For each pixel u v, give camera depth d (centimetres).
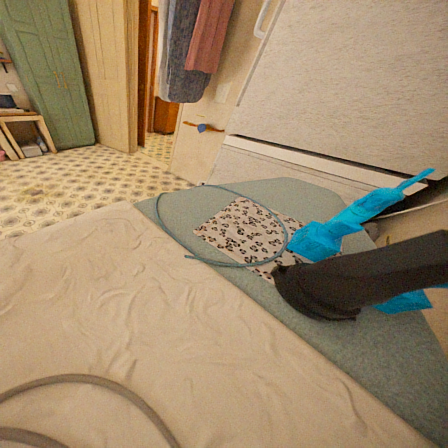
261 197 32.6
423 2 30.4
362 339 14.3
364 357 13.3
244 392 11.2
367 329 14.9
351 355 13.3
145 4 164.2
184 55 92.1
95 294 15.7
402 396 11.6
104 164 215.3
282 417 10.4
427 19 30.8
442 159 36.3
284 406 10.8
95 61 190.2
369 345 14.0
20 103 209.7
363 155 44.3
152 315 14.5
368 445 9.7
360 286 11.7
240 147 67.1
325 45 40.4
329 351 13.5
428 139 36.4
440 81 32.6
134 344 12.8
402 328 15.2
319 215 28.9
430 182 49.9
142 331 13.6
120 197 156.1
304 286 15.3
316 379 11.8
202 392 11.0
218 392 11.1
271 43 46.9
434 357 13.6
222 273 18.6
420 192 49.5
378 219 55.0
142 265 18.5
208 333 13.7
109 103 215.2
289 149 56.9
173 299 15.7
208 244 21.9
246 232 24.1
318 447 9.6
